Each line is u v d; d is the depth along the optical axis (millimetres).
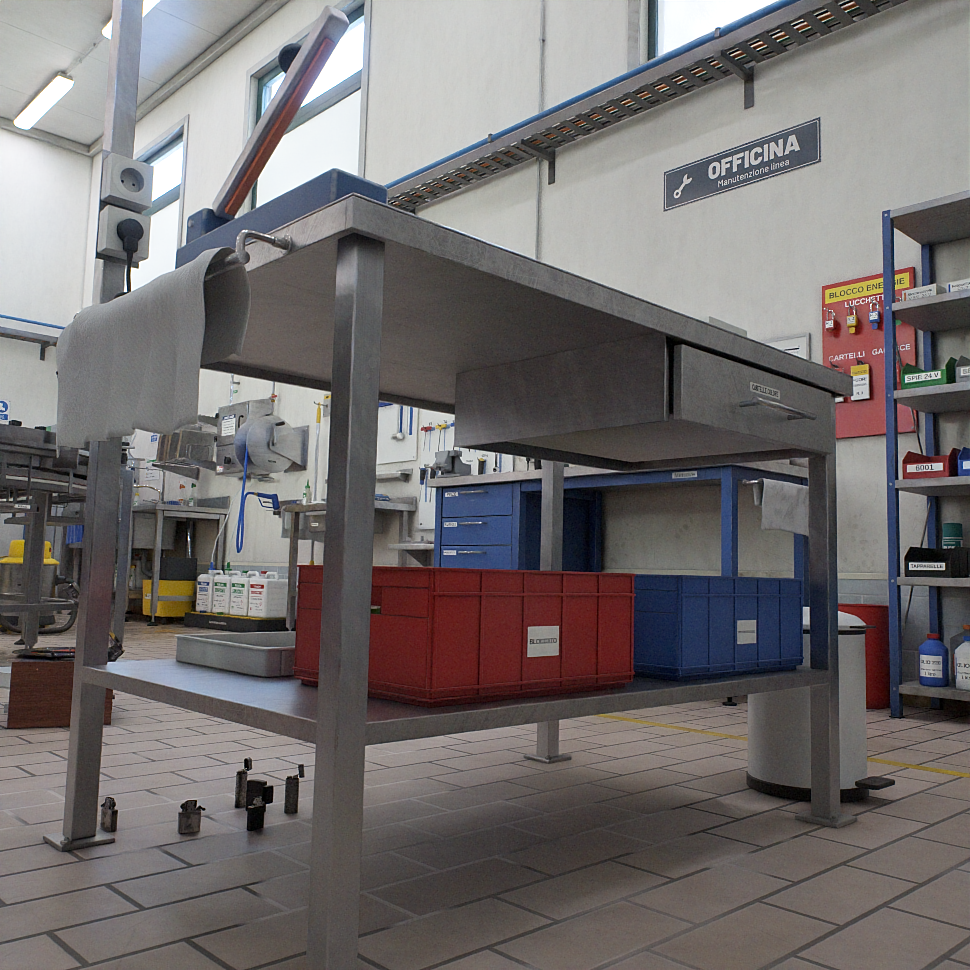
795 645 1724
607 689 1352
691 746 2465
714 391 1485
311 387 1876
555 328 1445
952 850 1558
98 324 1254
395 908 1223
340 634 985
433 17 5928
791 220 3957
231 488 7292
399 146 6071
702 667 1504
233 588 6576
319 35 1195
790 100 4012
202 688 1246
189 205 8315
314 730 1002
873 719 3042
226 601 6636
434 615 1118
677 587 1484
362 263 1031
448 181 5422
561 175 4974
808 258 3884
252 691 1229
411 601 1146
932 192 3535
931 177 3543
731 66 4062
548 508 2291
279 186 7331
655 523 4327
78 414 1304
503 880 1346
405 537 5414
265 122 1276
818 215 3868
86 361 1301
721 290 4179
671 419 1502
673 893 1309
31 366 9657
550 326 1434
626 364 1487
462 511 4398
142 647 4997
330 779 973
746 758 2318
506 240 5242
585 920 1198
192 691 1214
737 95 4211
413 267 1173
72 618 5964
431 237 1071
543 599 1256
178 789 1843
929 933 1184
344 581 991
